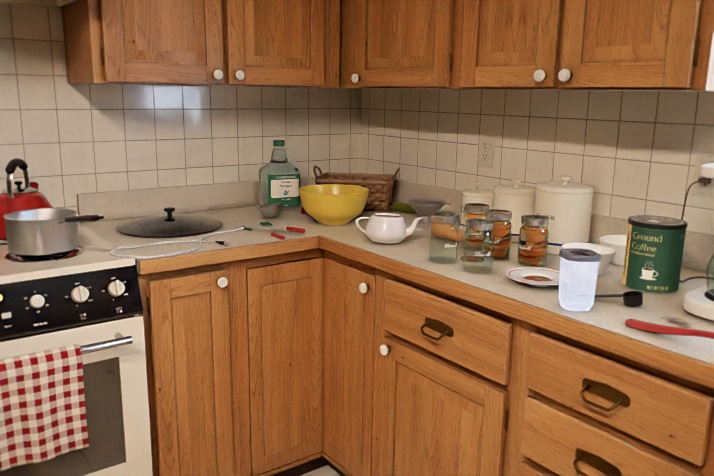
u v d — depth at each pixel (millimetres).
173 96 2348
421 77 2046
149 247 1897
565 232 1861
